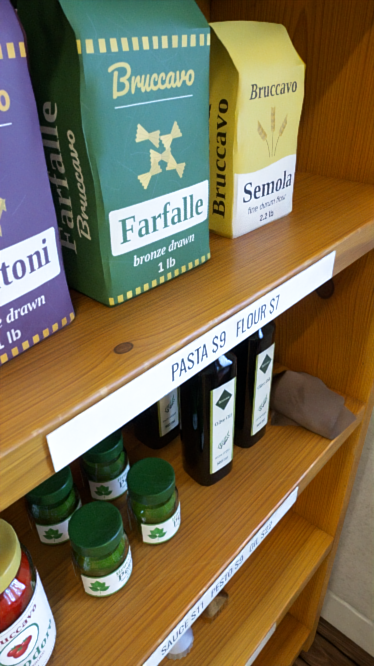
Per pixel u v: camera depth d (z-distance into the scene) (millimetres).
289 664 1104
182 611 498
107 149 300
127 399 293
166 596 511
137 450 688
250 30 408
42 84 301
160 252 364
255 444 692
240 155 423
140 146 315
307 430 713
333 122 611
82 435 274
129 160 313
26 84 255
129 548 514
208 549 556
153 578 528
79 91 275
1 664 398
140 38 289
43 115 311
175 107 327
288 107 445
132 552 555
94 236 326
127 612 498
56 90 297
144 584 522
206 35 325
